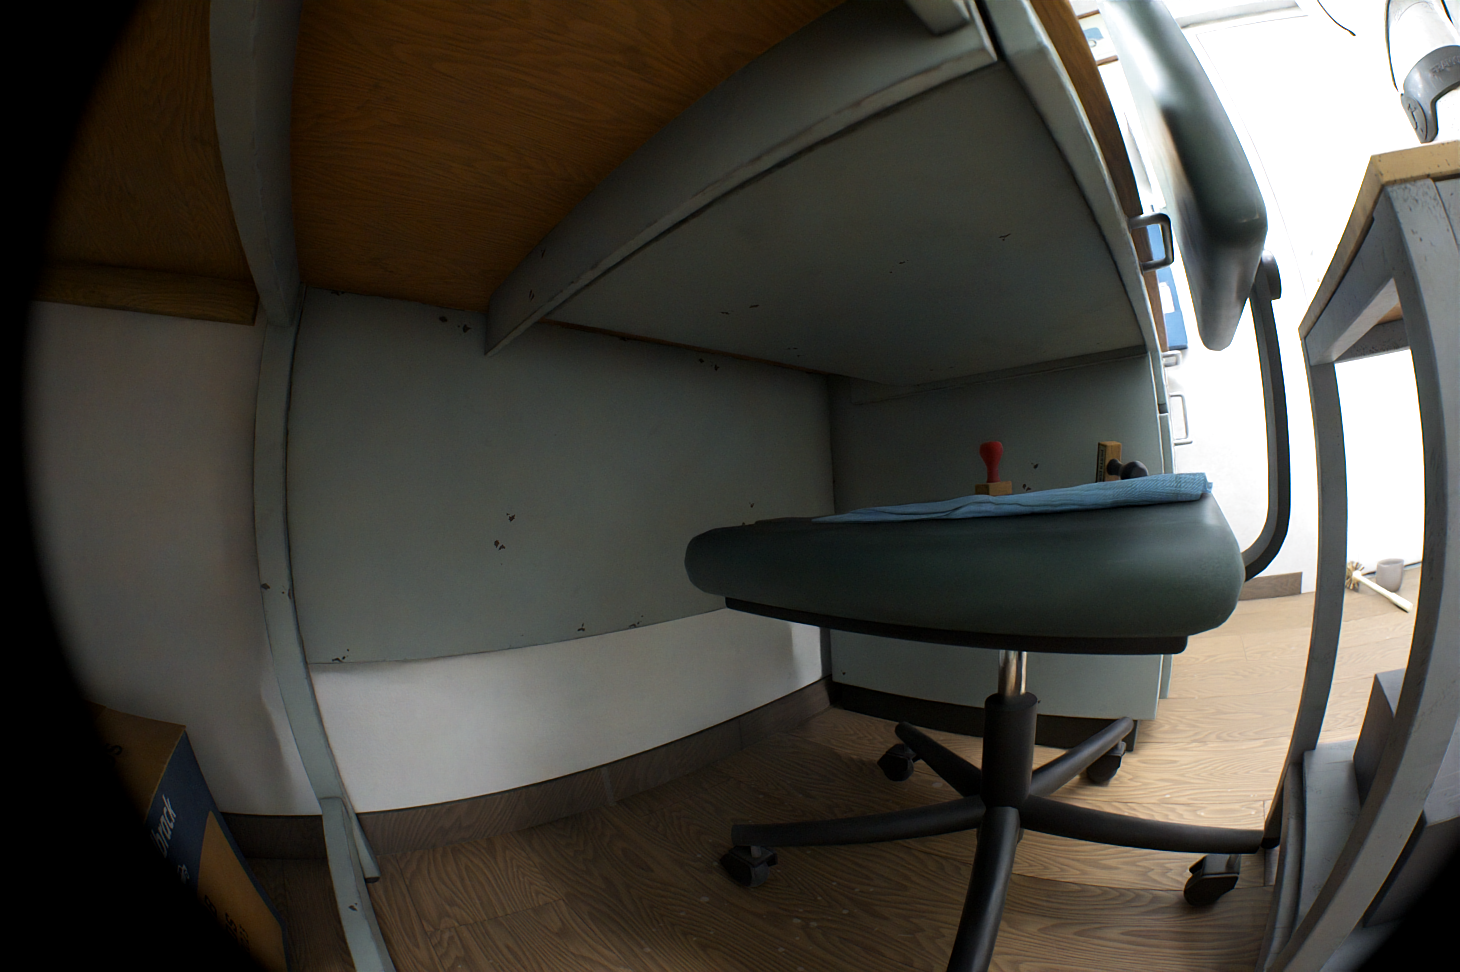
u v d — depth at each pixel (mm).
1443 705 54
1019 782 391
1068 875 360
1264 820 296
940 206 286
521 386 574
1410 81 123
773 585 352
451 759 440
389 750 380
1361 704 386
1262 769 396
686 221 291
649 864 446
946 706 817
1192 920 206
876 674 907
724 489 804
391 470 435
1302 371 1054
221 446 299
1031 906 325
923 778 658
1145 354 651
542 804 504
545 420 594
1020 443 780
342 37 131
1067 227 307
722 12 192
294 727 259
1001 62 166
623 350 697
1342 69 833
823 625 357
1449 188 70
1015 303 467
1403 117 681
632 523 669
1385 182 97
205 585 249
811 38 200
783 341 570
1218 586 175
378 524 413
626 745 641
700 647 785
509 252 408
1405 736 67
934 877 414
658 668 717
